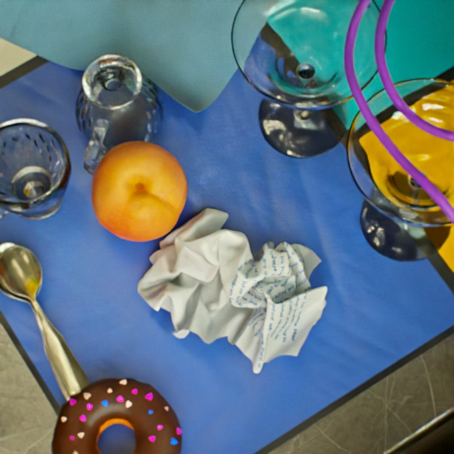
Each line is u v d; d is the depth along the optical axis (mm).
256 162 1127
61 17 1175
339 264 1095
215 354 1072
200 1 1178
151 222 1048
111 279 1094
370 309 1082
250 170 1125
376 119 969
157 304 1051
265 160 1127
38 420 1058
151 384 1064
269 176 1122
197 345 1074
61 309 1087
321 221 1108
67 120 1143
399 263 1094
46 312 1086
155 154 1051
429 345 1071
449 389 1060
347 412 1055
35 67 1161
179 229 1095
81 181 1124
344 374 1064
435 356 1069
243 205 1114
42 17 1176
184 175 1070
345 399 1057
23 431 1055
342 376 1064
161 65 1157
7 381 1069
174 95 1124
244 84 1152
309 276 1092
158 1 1179
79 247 1104
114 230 1063
